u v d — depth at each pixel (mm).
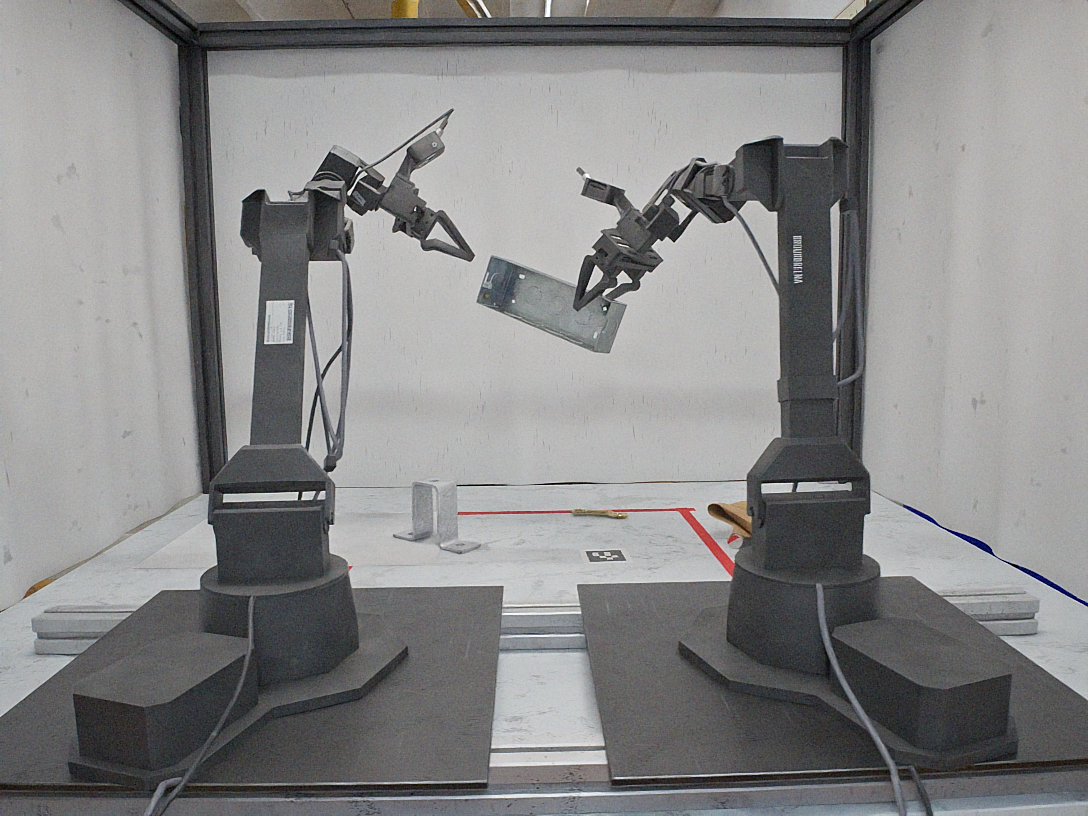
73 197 1150
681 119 1554
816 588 644
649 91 1546
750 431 1636
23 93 1013
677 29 1488
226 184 1542
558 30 1484
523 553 1173
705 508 1418
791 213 685
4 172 983
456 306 1591
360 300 1577
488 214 1570
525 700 731
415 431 1608
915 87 1358
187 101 1476
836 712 594
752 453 1643
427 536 1263
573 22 1474
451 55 1531
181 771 522
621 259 1052
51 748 562
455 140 1552
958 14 1201
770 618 665
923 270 1349
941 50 1266
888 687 560
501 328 1594
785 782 569
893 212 1441
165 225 1451
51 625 824
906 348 1405
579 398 1623
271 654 642
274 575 683
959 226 1209
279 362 726
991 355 1154
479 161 1558
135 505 1330
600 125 1544
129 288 1305
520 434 1615
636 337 1600
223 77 1517
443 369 1604
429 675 680
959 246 1210
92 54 1187
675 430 1628
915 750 534
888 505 1418
